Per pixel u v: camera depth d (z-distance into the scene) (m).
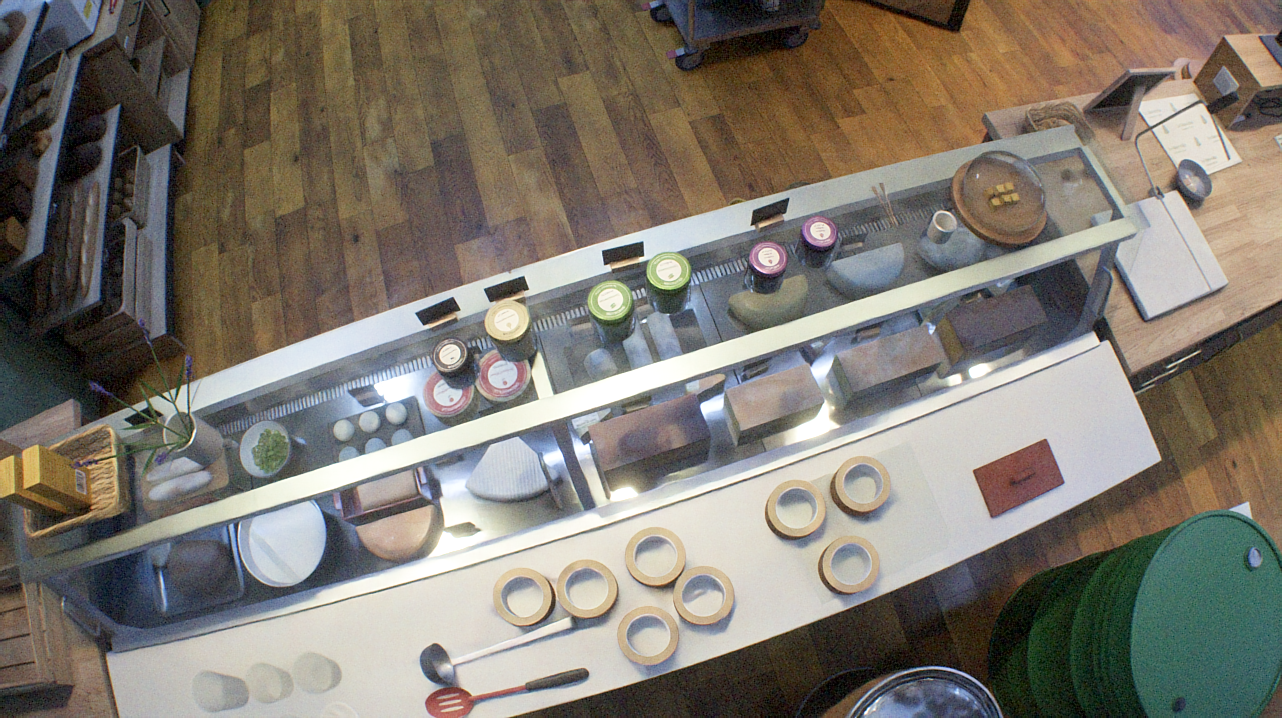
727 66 3.080
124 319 2.404
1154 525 2.331
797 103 3.000
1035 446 1.535
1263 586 1.403
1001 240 1.327
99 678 1.375
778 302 1.841
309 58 3.223
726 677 2.239
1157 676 1.358
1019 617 2.081
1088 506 2.374
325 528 1.636
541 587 1.434
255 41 3.309
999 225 1.339
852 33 3.151
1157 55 3.163
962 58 3.101
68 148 2.423
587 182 2.881
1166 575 1.441
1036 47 3.142
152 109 2.728
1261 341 2.570
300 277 2.783
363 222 2.859
